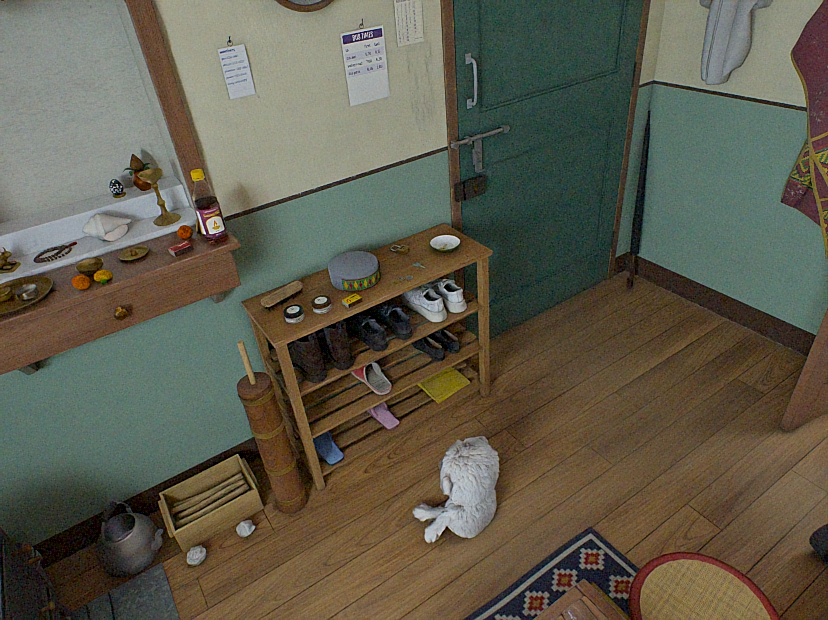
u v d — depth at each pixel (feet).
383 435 7.122
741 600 4.123
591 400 7.626
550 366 8.250
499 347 8.703
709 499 6.251
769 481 6.372
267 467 6.167
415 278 6.199
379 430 7.509
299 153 5.760
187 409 6.362
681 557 4.418
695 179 8.352
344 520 6.428
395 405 7.865
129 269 4.847
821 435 6.830
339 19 5.388
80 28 4.909
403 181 6.625
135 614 5.726
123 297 4.793
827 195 6.501
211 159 5.302
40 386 5.349
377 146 6.227
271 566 6.042
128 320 4.905
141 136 5.544
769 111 7.150
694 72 7.763
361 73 5.731
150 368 5.892
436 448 7.174
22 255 5.119
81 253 5.061
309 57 5.389
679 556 4.423
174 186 5.591
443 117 6.542
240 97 5.201
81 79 5.074
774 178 7.407
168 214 5.445
